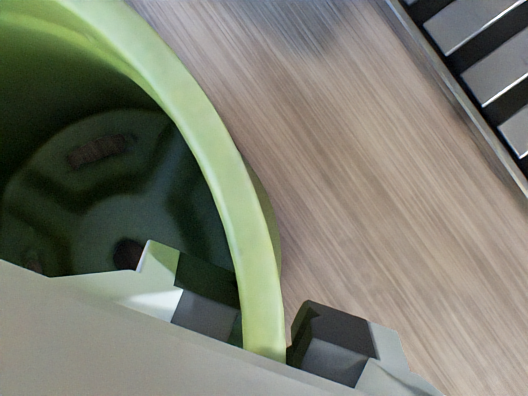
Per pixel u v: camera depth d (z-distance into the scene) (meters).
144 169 0.243
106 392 0.084
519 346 0.229
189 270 0.144
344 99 0.236
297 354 0.144
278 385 0.098
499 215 0.229
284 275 0.241
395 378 0.134
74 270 0.246
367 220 0.236
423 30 0.227
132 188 0.243
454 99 0.230
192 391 0.090
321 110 0.237
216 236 0.241
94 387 0.084
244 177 0.128
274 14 0.239
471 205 0.230
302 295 0.240
